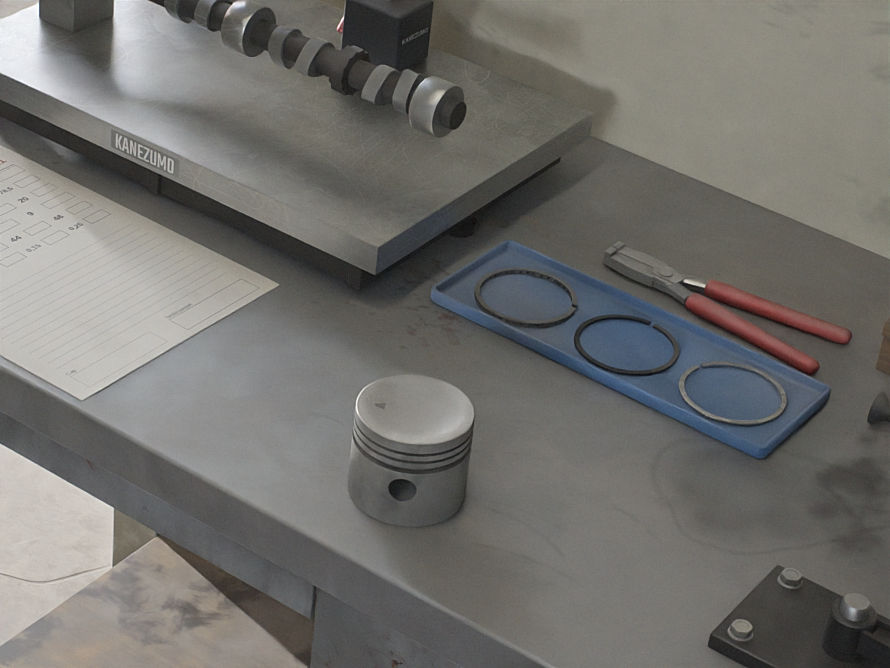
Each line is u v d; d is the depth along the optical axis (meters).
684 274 1.674
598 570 1.381
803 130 1.750
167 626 2.250
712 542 1.417
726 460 1.495
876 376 1.603
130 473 1.463
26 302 1.569
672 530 1.423
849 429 1.542
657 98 1.821
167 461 1.434
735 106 1.779
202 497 1.428
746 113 1.776
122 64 1.769
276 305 1.601
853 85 1.706
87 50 1.783
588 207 1.771
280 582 1.449
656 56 1.804
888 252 1.751
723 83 1.777
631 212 1.771
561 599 1.353
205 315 1.579
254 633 2.255
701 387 1.562
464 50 1.921
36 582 2.585
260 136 1.691
